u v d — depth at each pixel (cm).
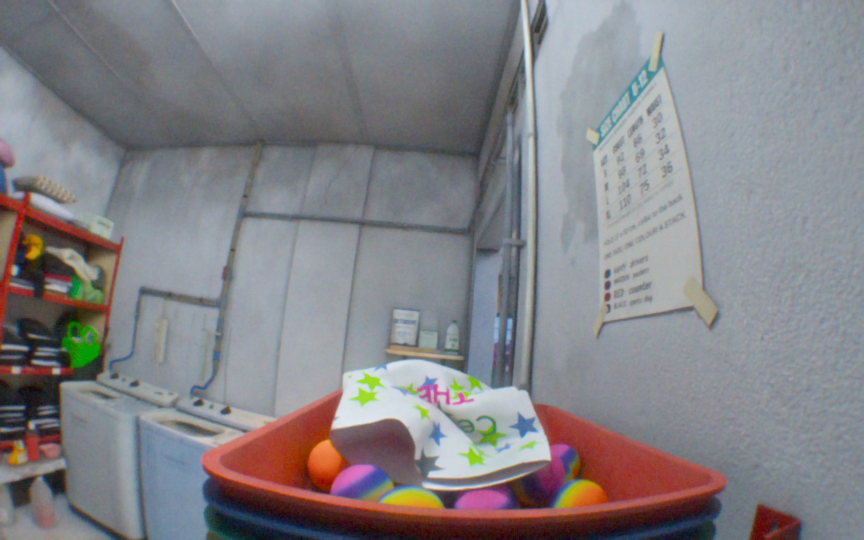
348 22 126.6
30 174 131.3
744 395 19.2
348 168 223.5
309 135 218.9
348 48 142.3
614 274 43.1
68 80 129.8
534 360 74.0
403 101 181.2
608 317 43.5
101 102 159.6
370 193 223.4
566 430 40.6
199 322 200.4
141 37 116.3
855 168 10.9
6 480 71.3
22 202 107.8
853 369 10.5
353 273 210.2
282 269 210.6
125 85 148.3
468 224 204.1
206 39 127.6
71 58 113.5
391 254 215.4
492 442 33.1
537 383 69.7
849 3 8.1
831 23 10.1
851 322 11.2
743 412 18.9
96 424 129.0
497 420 33.2
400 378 38.4
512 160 98.6
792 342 15.7
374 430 30.3
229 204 218.5
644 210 36.7
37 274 122.6
